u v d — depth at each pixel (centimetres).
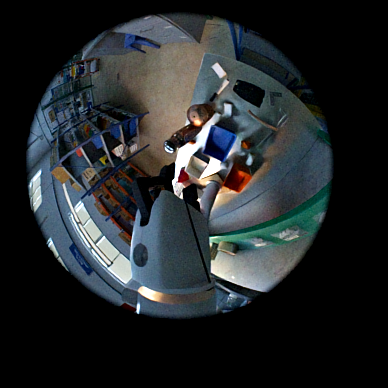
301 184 19.5
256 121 31.3
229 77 26.0
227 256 38.5
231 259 33.6
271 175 39.3
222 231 67.1
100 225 219.9
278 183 36.8
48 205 139.3
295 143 22.9
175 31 30.8
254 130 34.2
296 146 23.0
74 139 86.2
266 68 31.7
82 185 109.6
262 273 11.7
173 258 5.0
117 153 157.2
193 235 8.2
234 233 26.3
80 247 132.6
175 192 99.2
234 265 28.0
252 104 27.0
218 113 38.5
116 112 164.5
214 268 37.5
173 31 30.8
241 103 30.7
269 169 38.6
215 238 38.2
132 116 148.1
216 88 32.2
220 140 47.0
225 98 33.2
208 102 38.5
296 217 8.4
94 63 108.4
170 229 6.9
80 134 151.3
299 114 15.5
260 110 27.4
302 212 7.1
